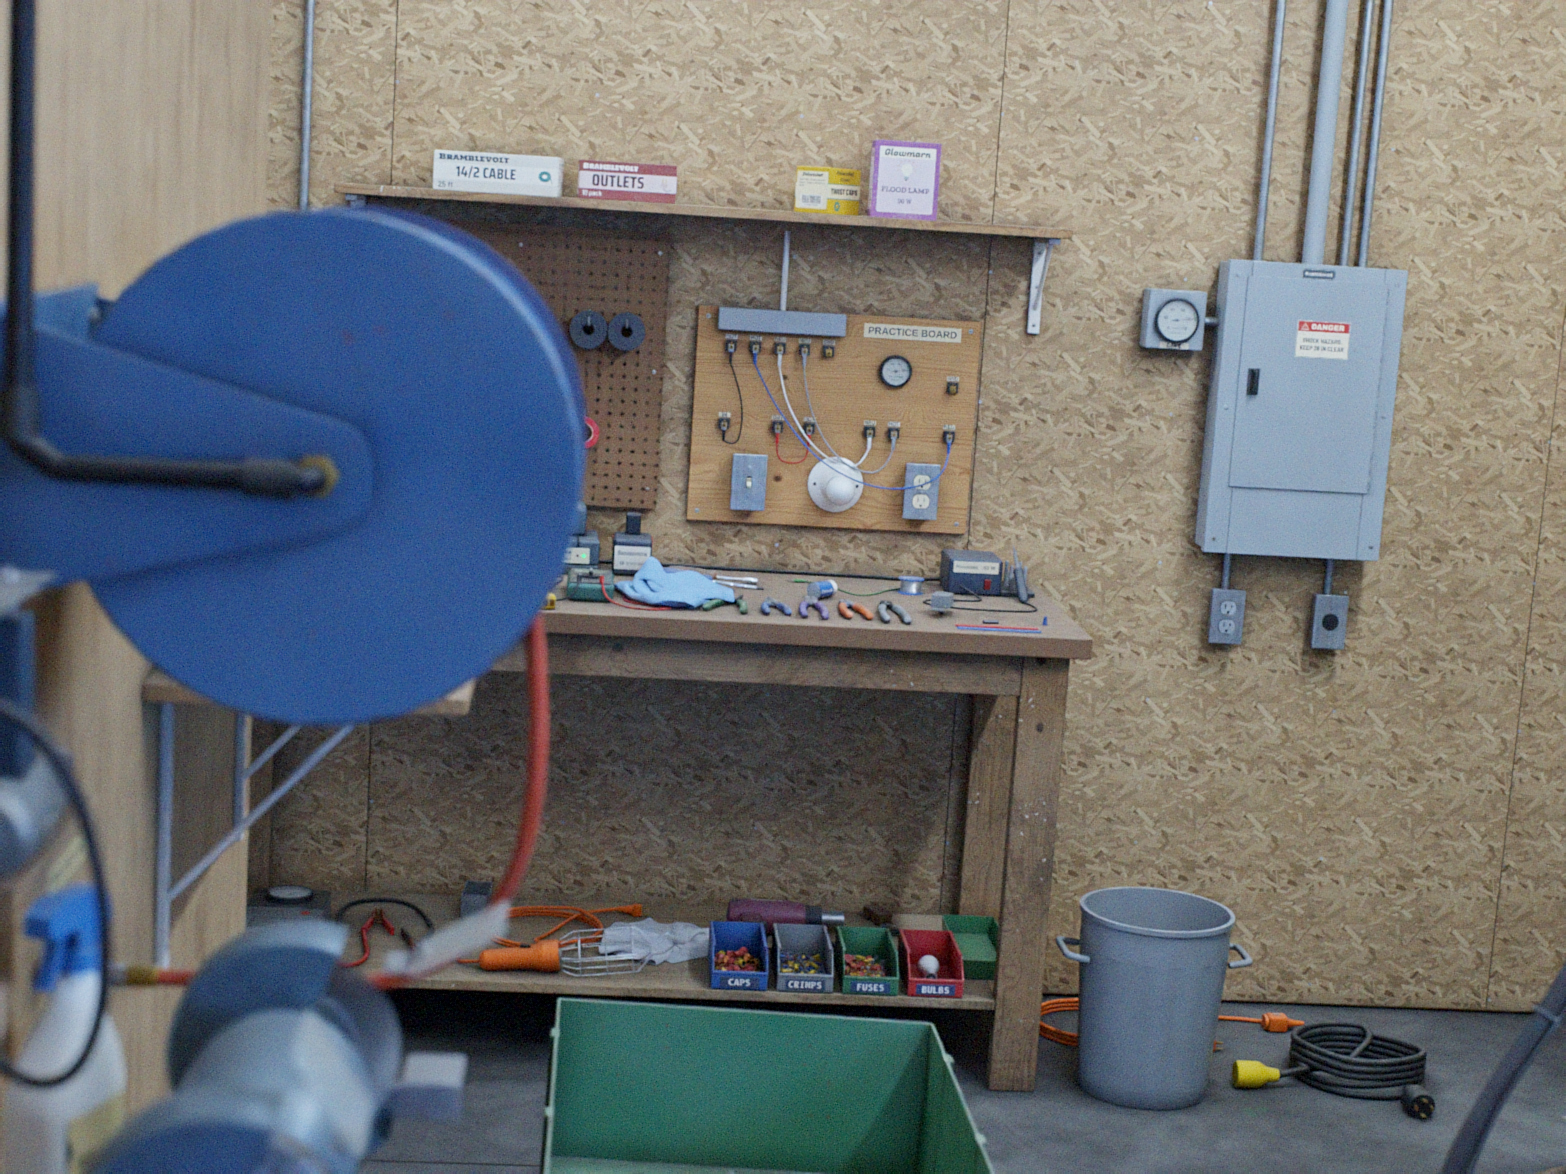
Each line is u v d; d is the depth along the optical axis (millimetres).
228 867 3216
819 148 4870
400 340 1874
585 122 4831
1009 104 4882
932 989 4584
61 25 2014
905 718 5076
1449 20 4914
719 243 4888
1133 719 5110
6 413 1786
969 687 4488
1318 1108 4637
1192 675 5103
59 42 2010
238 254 1855
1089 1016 4612
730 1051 3442
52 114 1998
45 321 1985
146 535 1862
